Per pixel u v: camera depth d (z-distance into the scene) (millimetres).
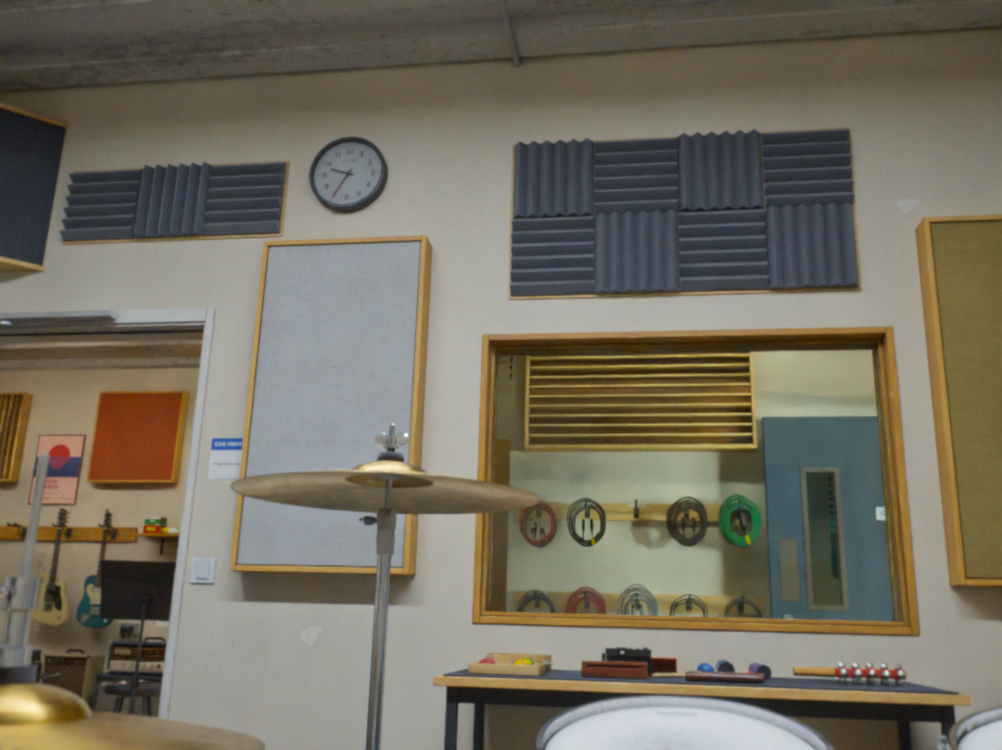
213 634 3118
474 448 3155
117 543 7727
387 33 3446
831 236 3127
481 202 3398
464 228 3380
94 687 7080
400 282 3259
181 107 3707
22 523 7903
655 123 3378
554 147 3390
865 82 3299
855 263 3100
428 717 2944
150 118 3715
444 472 3149
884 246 3130
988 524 2764
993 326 2915
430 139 3500
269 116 3634
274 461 3151
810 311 3109
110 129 3730
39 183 3656
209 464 3282
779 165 3232
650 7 3309
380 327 3224
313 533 3064
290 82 3662
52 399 8176
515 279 3269
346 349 3221
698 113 3364
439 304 3315
